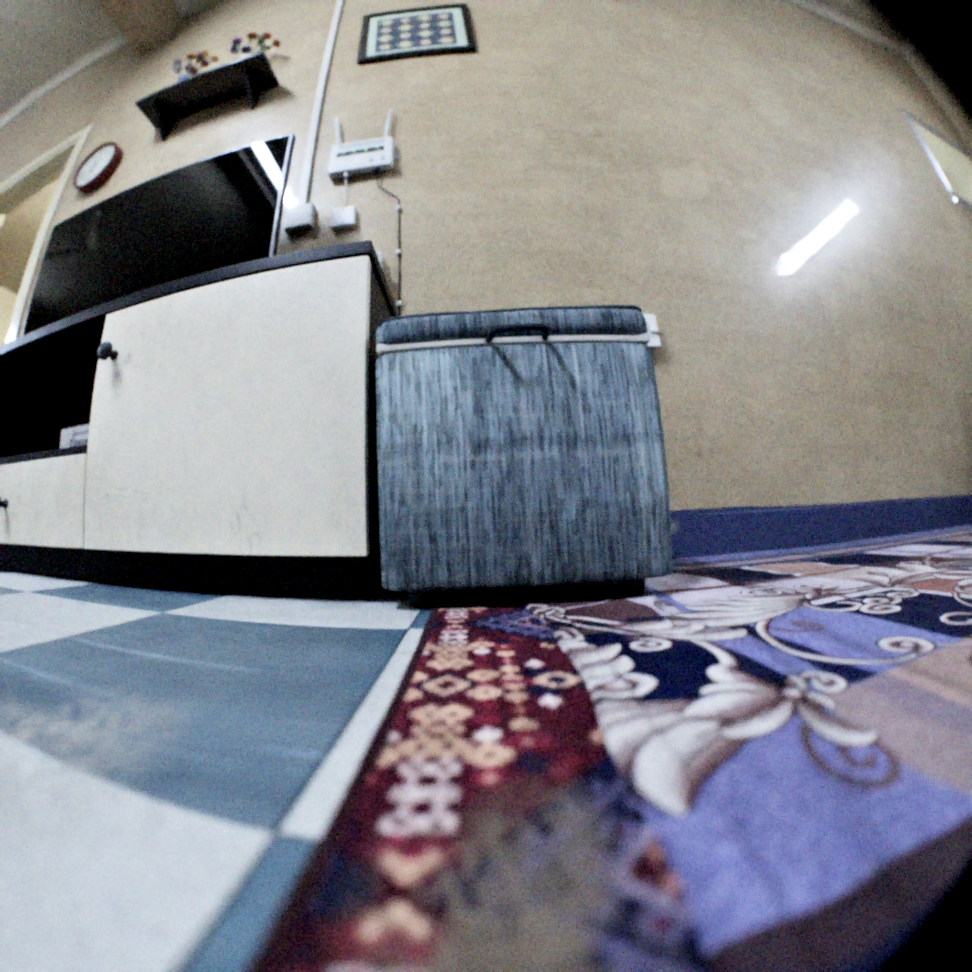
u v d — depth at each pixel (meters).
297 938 0.064
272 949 0.059
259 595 0.592
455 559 0.479
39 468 0.613
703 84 0.957
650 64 0.986
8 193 1.422
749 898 0.055
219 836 0.101
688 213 0.935
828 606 0.294
